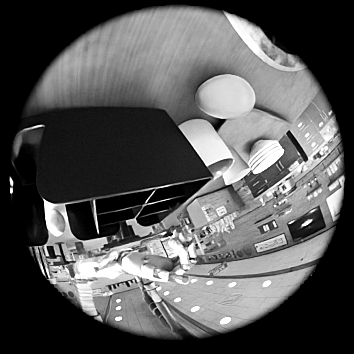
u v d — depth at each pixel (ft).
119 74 0.388
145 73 0.428
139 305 11.370
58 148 0.289
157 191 0.548
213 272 12.787
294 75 0.628
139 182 0.340
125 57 0.341
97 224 0.488
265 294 5.534
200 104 0.521
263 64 0.521
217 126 0.875
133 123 0.460
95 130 0.376
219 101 0.478
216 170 0.855
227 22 0.294
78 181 0.272
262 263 10.731
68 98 0.358
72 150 0.306
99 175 0.305
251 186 11.102
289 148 7.751
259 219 13.077
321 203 7.201
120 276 20.382
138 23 0.245
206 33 0.338
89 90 0.382
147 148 0.416
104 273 1.067
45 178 0.233
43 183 0.225
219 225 14.718
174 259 1.032
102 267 0.908
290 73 0.606
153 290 5.331
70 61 0.252
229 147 1.156
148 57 0.374
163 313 4.700
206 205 13.268
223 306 6.711
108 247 4.394
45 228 0.472
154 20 0.252
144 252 22.696
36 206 0.488
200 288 12.232
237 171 1.051
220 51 0.424
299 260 6.483
